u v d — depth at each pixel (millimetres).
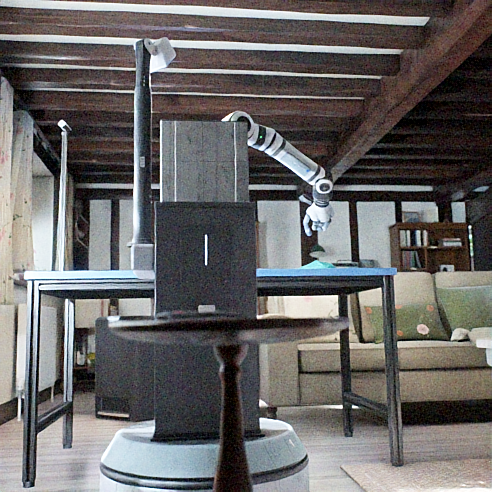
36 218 5059
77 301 5232
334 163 5064
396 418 2295
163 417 1587
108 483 1558
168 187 1692
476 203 6384
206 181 1709
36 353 2179
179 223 1666
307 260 6386
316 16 3034
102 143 4916
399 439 2276
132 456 1532
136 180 1749
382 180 6275
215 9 2944
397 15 2863
